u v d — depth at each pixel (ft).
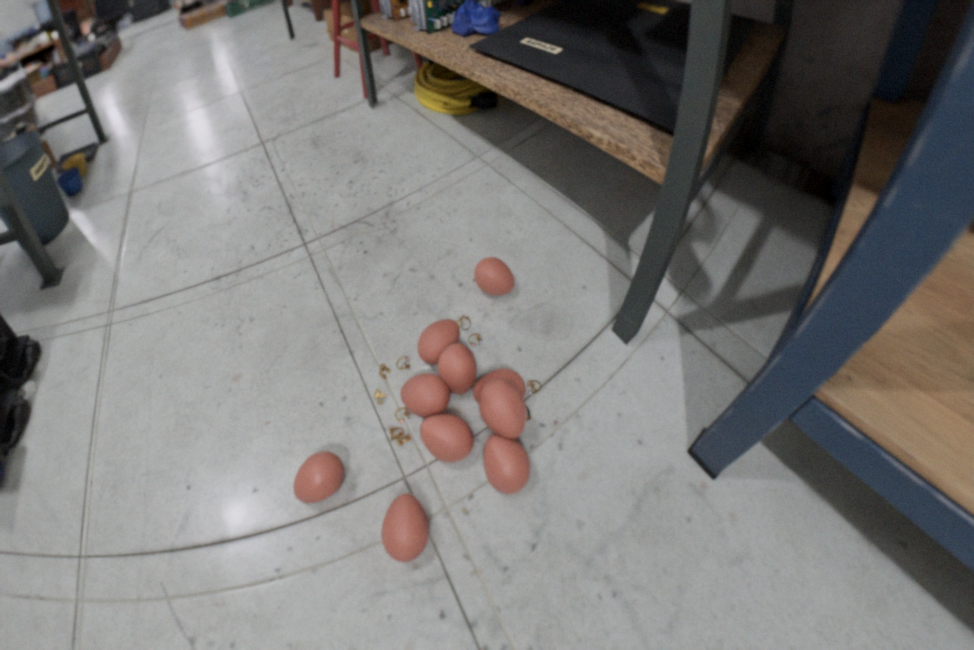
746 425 0.385
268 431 1.549
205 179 3.930
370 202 2.844
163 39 11.750
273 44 7.475
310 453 1.390
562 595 0.479
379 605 0.716
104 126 6.374
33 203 3.476
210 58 8.023
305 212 3.011
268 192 3.406
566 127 1.456
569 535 0.626
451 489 1.015
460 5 2.886
